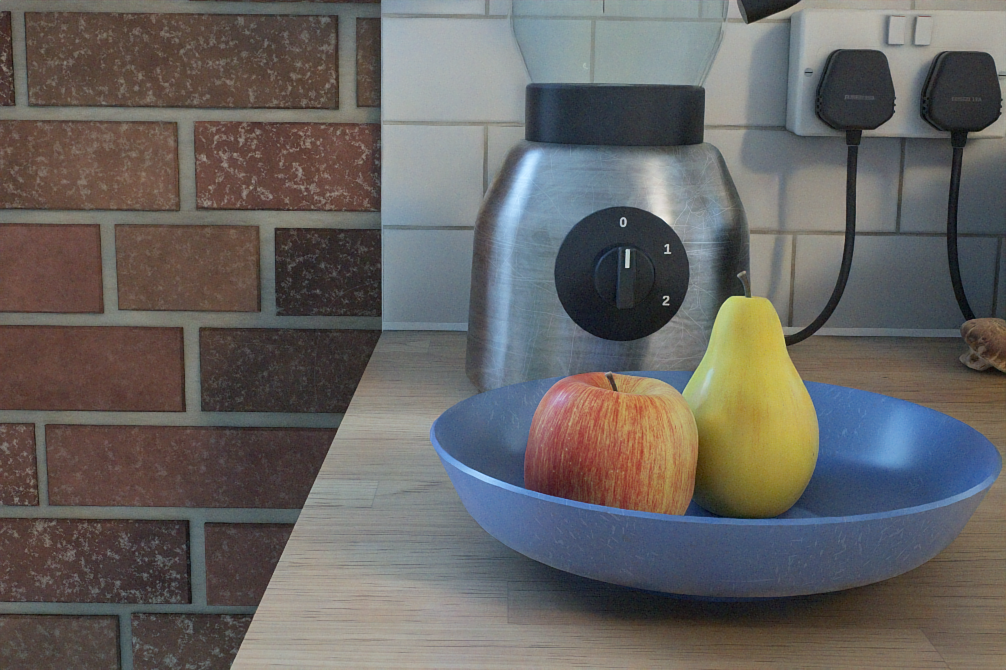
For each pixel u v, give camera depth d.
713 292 0.755
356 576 0.529
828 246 1.007
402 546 0.562
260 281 1.027
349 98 1.002
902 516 0.459
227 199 1.011
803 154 0.994
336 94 0.998
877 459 0.609
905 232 1.005
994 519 0.606
